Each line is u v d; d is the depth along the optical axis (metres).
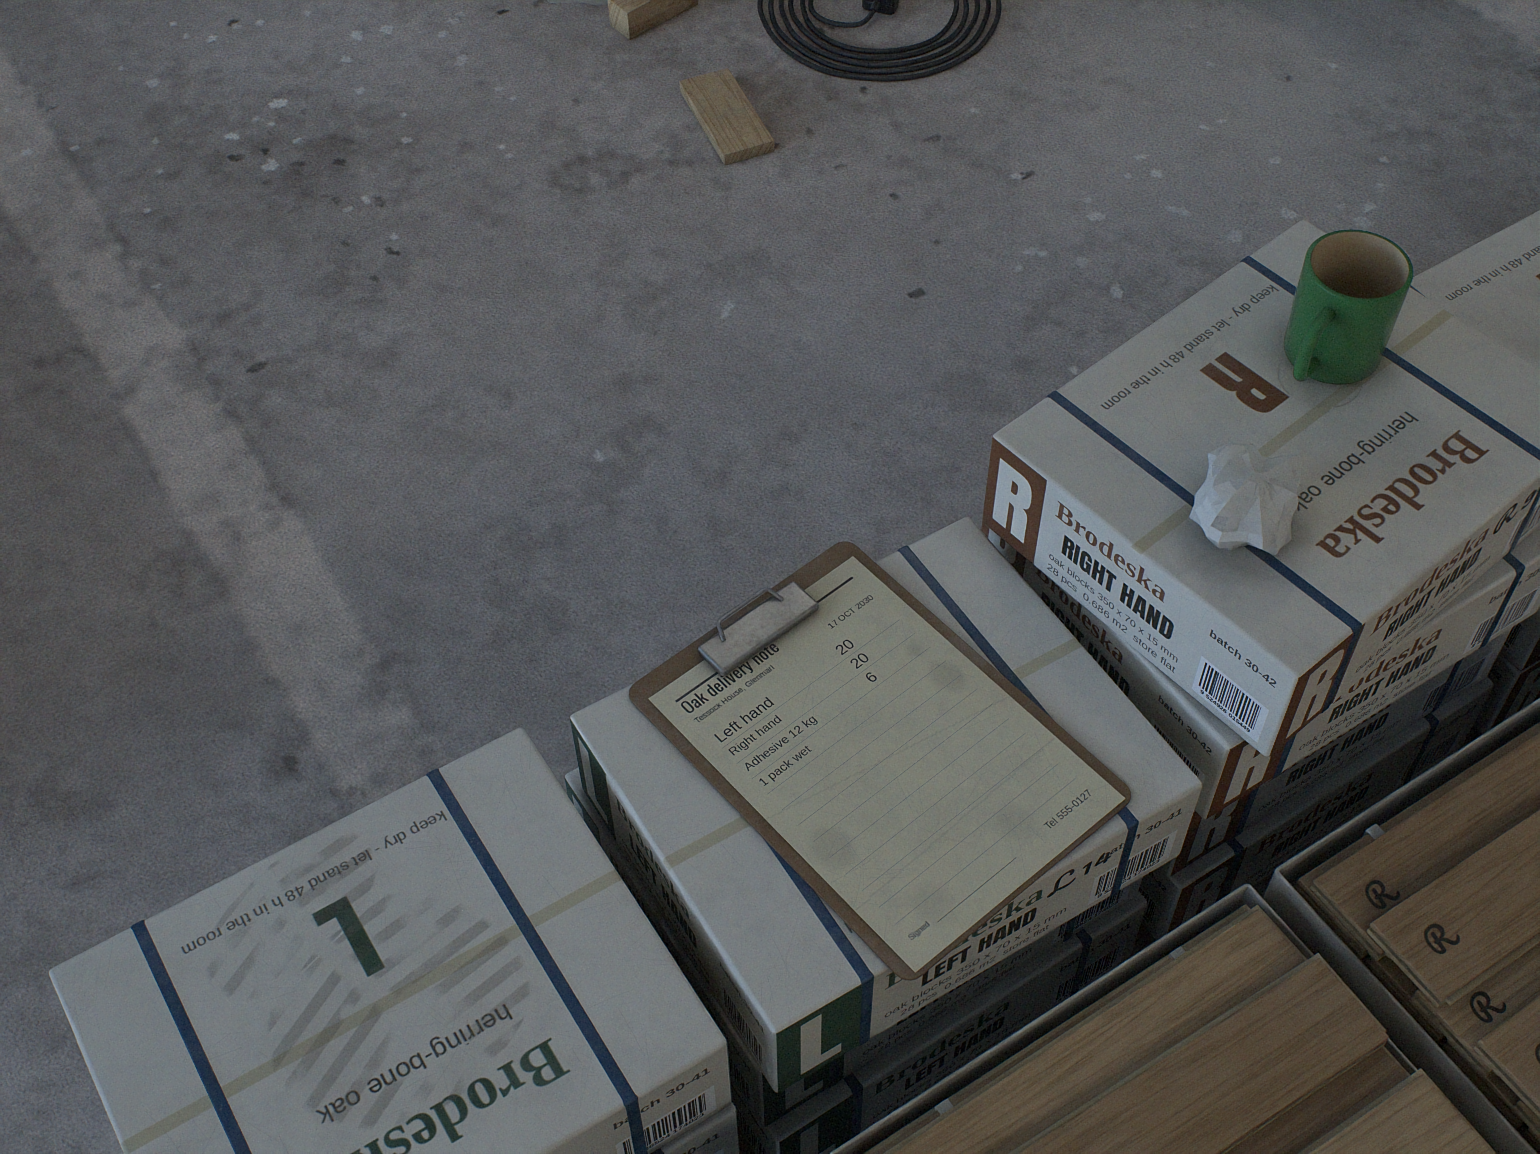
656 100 2.435
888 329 2.174
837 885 1.318
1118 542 1.377
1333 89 2.425
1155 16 2.526
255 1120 1.225
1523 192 2.299
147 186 2.348
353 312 2.206
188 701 1.873
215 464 2.064
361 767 1.822
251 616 1.936
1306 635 1.315
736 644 1.437
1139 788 1.367
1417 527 1.373
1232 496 1.324
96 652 1.911
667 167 2.355
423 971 1.288
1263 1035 1.281
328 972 1.289
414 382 2.135
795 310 2.196
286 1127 1.222
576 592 1.948
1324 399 1.451
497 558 1.977
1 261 2.268
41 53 2.515
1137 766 1.378
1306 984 1.304
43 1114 1.615
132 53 2.512
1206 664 1.373
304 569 1.973
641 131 2.398
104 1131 1.604
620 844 1.454
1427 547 1.361
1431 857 1.379
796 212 2.300
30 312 2.214
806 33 2.506
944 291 2.211
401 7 2.565
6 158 2.385
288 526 2.009
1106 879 1.400
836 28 2.522
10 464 2.069
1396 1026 1.338
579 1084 1.236
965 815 1.351
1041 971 1.517
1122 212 2.290
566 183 2.339
